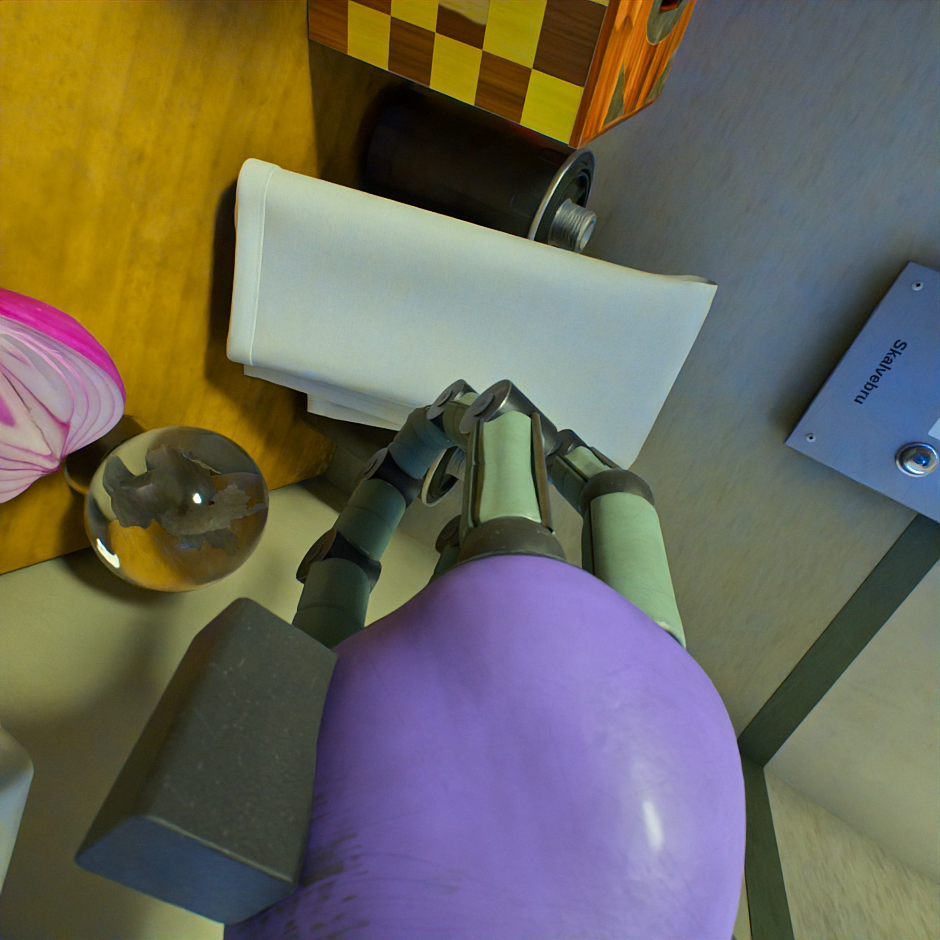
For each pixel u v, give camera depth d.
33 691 0.233
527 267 0.263
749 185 0.358
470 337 0.287
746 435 0.380
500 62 0.223
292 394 0.400
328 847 0.065
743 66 0.350
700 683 0.081
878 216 0.336
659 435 0.400
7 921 0.169
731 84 0.354
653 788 0.064
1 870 0.127
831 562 0.372
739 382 0.377
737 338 0.373
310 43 0.265
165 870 0.061
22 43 0.176
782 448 0.373
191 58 0.222
